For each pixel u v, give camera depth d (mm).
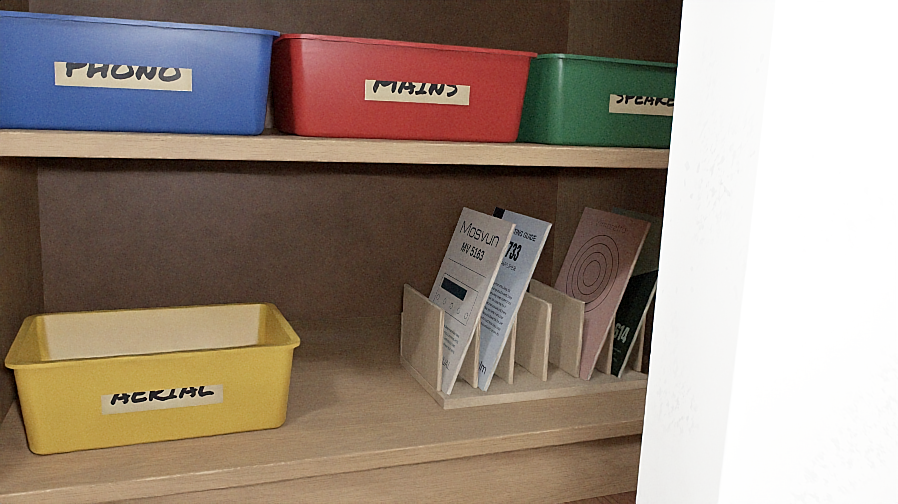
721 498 128
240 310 888
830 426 127
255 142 634
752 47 120
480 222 916
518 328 970
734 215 125
